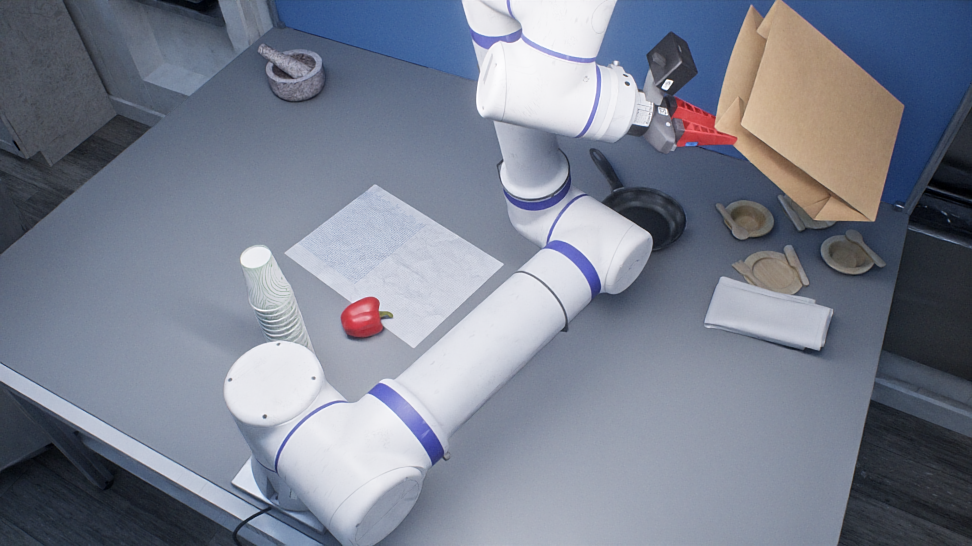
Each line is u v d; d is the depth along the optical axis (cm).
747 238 175.9
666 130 100.2
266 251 133.2
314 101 213.9
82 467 221.2
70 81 328.3
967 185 194.1
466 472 140.6
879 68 160.0
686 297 165.3
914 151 169.3
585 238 135.1
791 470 138.8
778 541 130.4
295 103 213.6
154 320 165.5
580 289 132.2
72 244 181.0
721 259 172.0
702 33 173.9
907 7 148.8
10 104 306.9
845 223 178.0
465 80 218.1
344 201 187.6
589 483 138.4
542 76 94.2
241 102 214.7
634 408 148.1
